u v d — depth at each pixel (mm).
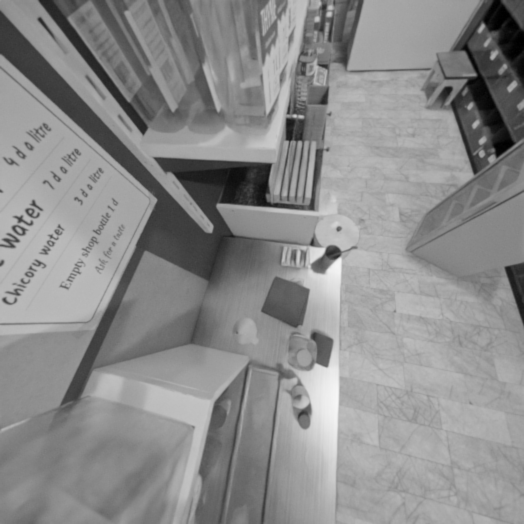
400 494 1029
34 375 245
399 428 1135
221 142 306
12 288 215
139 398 293
